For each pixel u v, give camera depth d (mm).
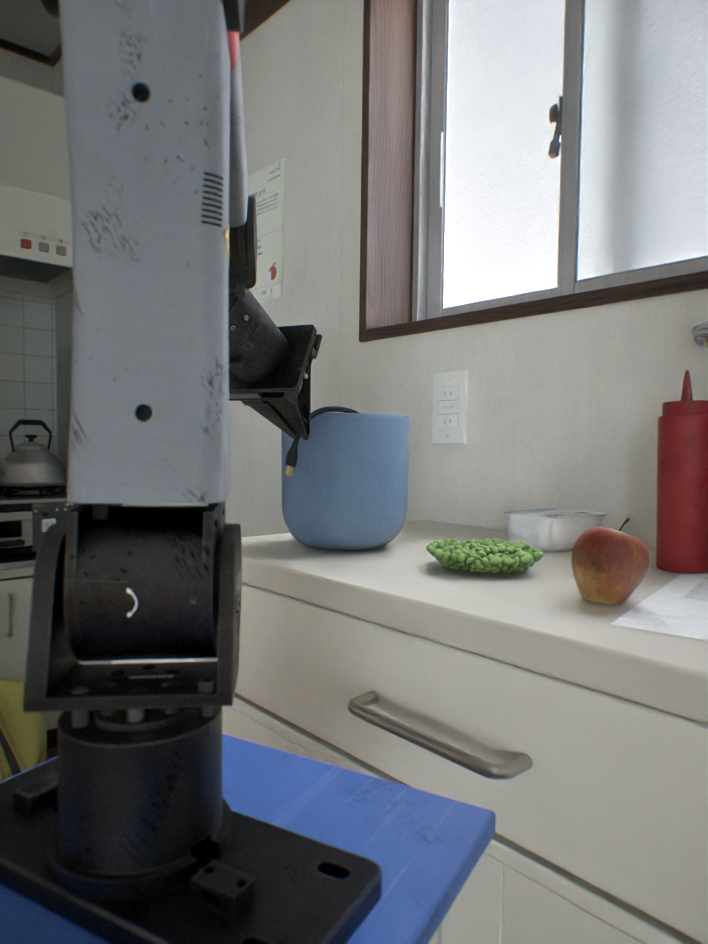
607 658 426
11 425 2455
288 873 257
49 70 2487
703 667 392
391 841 296
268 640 729
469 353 1074
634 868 426
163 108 254
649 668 405
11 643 1980
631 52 984
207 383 266
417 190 1297
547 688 470
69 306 2430
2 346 2423
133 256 263
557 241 1109
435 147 1293
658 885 415
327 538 769
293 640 695
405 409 1183
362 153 1235
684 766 401
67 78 250
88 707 252
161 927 228
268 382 634
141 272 264
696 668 390
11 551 2003
